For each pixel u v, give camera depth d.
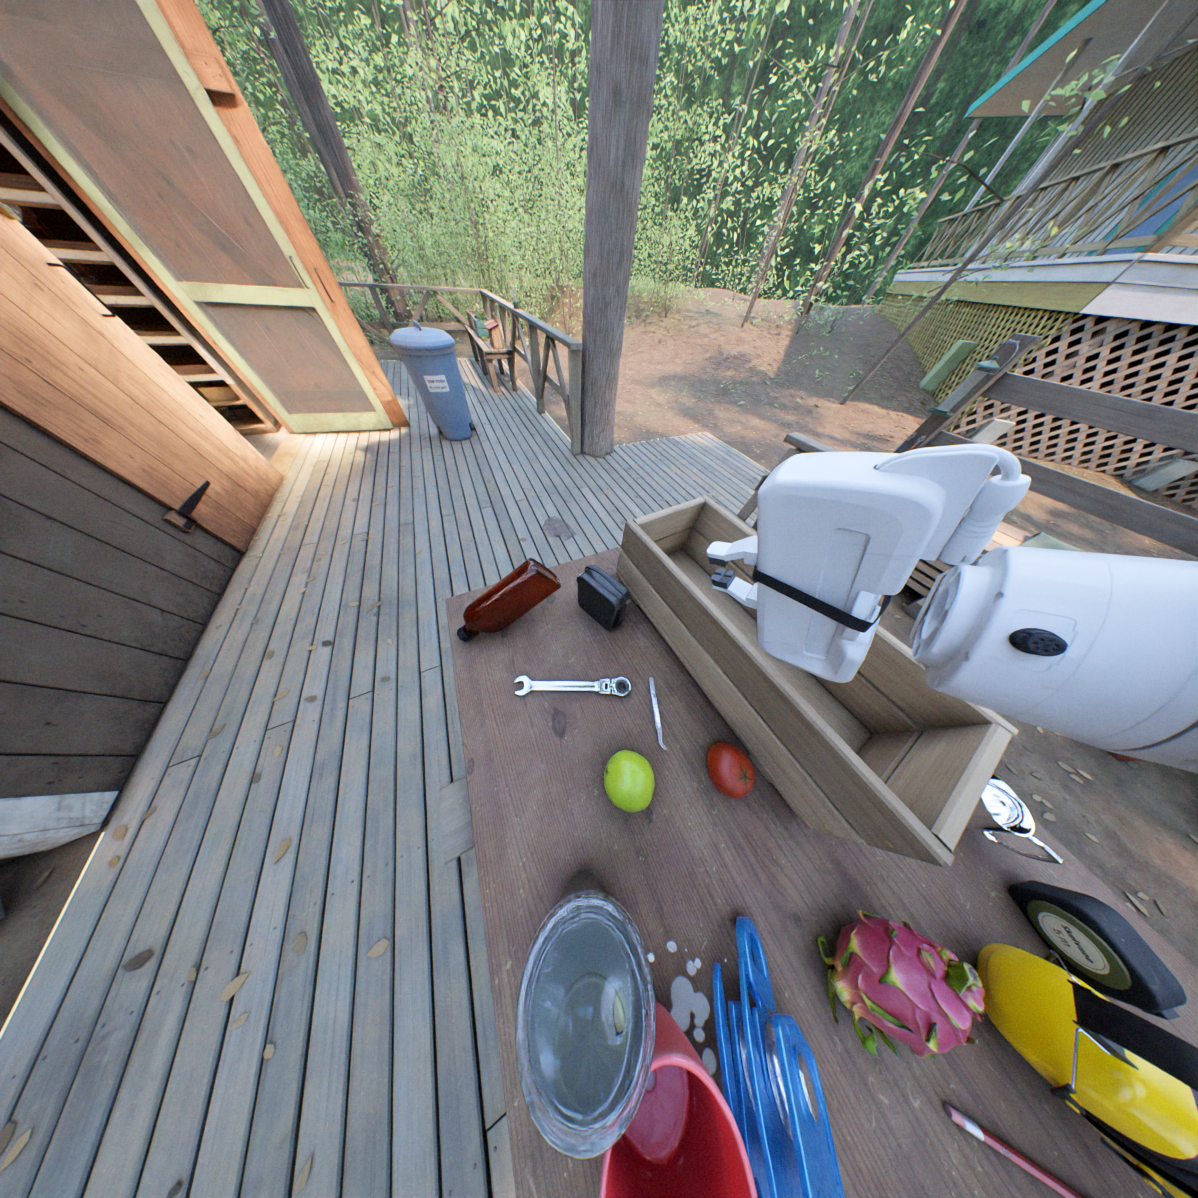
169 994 0.645
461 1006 0.658
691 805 0.352
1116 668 0.092
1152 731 0.090
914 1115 0.229
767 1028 0.226
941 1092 0.237
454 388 2.272
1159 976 0.245
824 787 0.281
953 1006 0.216
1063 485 1.391
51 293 1.085
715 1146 0.193
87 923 0.701
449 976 0.684
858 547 0.136
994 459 0.094
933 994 0.221
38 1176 0.516
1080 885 0.327
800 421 3.748
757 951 0.273
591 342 1.867
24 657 0.780
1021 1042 0.231
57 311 1.084
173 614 1.141
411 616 1.335
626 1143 0.210
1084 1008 0.204
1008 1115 0.232
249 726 1.000
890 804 0.226
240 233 1.619
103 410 1.121
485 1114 0.578
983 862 0.335
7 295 0.967
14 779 0.709
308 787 0.904
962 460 0.099
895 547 0.122
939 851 0.208
